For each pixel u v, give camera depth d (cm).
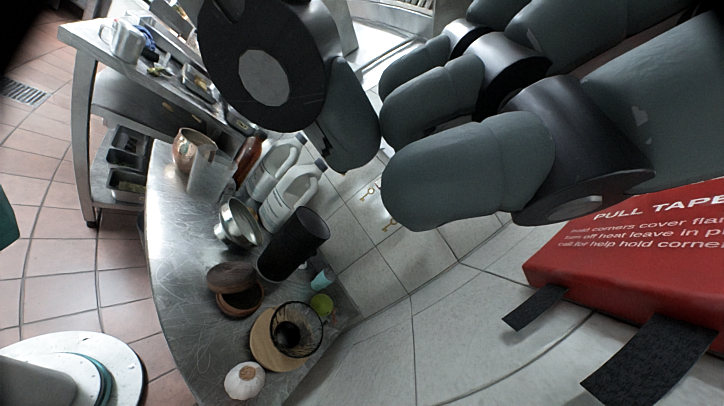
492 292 17.6
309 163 47.6
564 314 7.1
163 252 11.0
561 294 7.3
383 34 34.8
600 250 5.3
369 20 33.5
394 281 43.2
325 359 33.3
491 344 10.9
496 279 19.4
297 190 35.7
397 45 32.6
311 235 24.5
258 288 22.5
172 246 12.5
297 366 19.6
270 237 36.1
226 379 10.4
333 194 45.9
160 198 12.0
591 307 5.5
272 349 18.0
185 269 13.4
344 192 44.9
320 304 32.5
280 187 32.3
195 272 14.7
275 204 33.2
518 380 6.4
